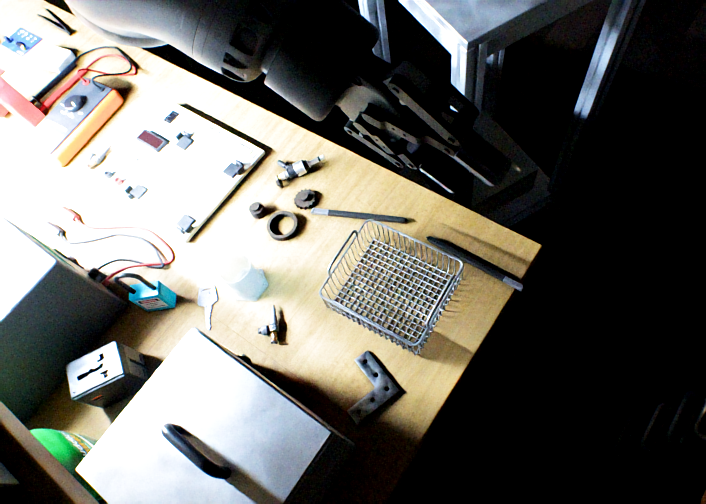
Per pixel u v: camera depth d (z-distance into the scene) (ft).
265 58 1.063
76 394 1.831
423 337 1.769
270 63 1.069
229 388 1.483
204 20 0.966
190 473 1.395
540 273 4.912
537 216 5.177
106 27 1.144
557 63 5.995
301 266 2.132
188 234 2.240
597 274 4.822
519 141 5.602
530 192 4.754
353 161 2.326
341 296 2.045
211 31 0.980
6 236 1.828
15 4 3.267
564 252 4.967
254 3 0.954
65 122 2.562
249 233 2.242
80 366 1.876
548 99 5.789
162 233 2.312
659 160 5.244
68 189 2.513
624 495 3.325
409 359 1.894
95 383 1.838
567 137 4.021
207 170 2.382
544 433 4.297
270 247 2.195
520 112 5.768
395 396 1.843
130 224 2.362
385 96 1.043
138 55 2.870
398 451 1.761
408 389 1.847
